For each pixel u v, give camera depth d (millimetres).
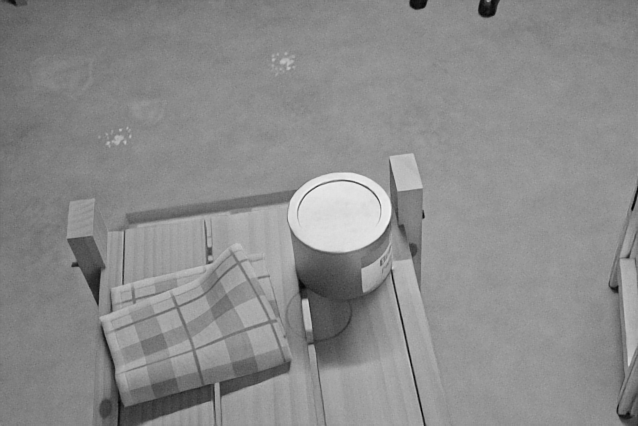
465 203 2439
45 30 3087
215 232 879
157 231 885
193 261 857
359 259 772
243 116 2730
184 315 810
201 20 3061
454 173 2514
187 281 836
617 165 2491
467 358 2122
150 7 3131
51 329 2262
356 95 2756
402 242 855
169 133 2704
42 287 2352
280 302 819
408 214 858
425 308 2224
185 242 874
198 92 2818
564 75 2749
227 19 3055
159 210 2442
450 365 2113
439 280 2277
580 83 2721
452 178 2503
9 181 2618
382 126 2659
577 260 2287
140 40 3012
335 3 3071
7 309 2313
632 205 1824
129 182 2581
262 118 2718
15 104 2842
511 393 2054
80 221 834
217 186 2546
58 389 2146
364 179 811
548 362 2100
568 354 2110
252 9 3082
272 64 2882
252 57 2912
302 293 852
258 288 799
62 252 2426
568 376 2072
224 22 3045
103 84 2876
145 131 2717
